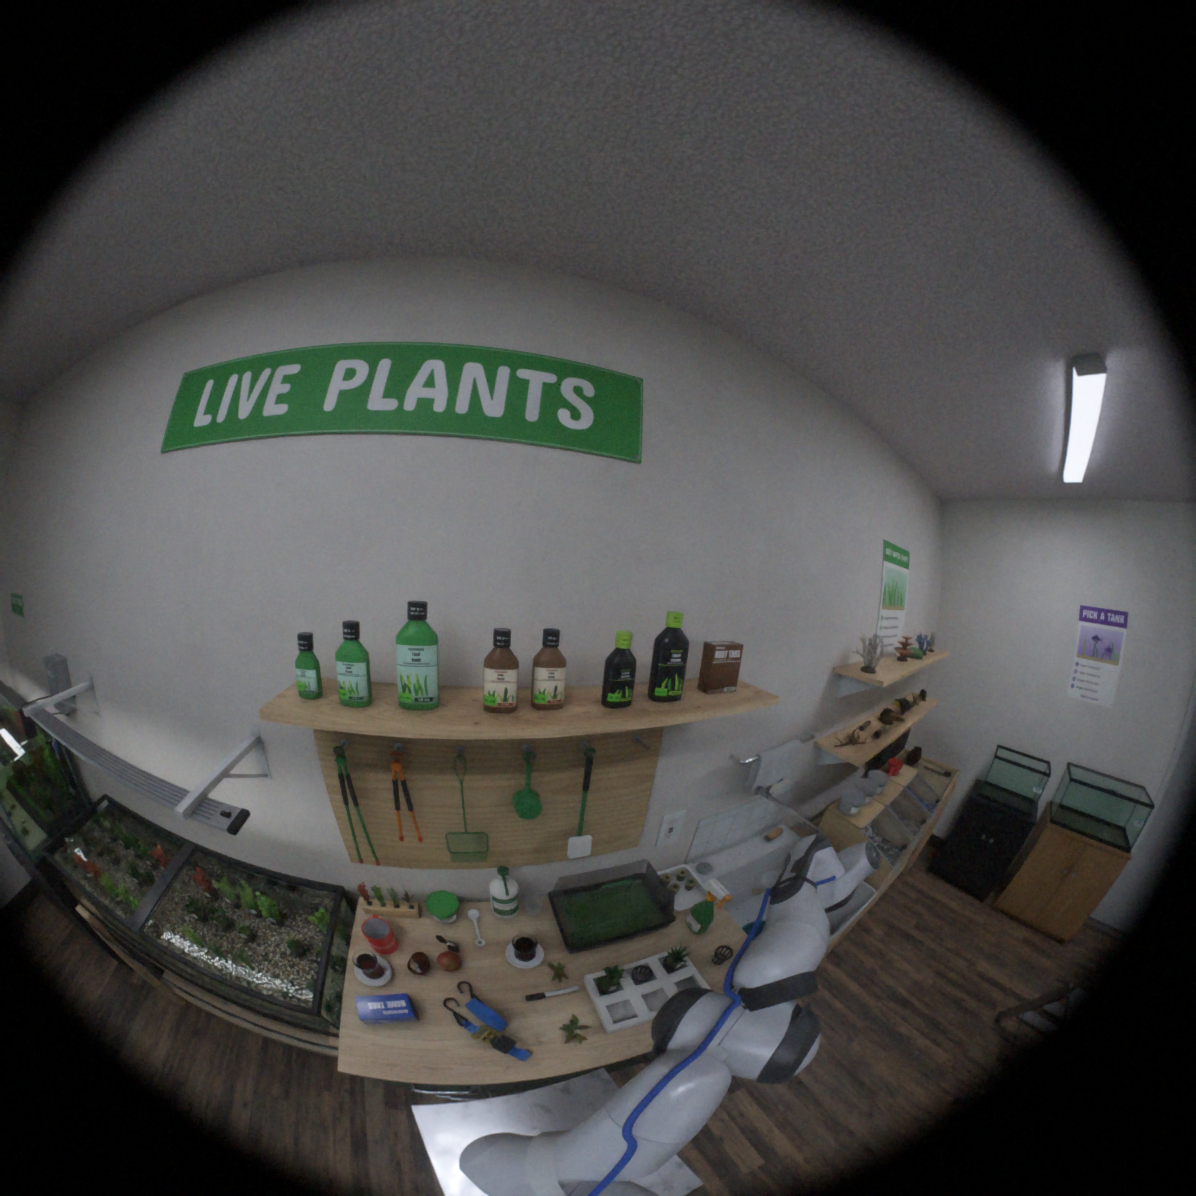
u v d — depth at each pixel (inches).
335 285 18.92
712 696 28.03
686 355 30.25
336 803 23.43
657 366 29.38
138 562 15.19
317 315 19.10
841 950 27.05
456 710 22.02
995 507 41.29
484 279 23.43
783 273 19.07
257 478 19.96
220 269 10.41
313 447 21.39
